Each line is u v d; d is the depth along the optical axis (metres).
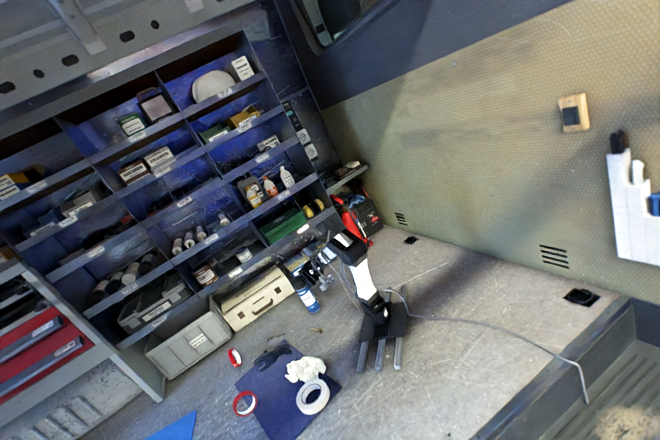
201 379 1.602
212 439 1.229
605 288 1.002
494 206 1.202
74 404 1.627
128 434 1.496
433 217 1.597
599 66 0.698
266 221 2.035
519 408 0.839
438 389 0.978
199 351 1.746
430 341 1.147
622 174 0.751
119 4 1.365
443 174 1.344
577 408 0.926
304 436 1.055
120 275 1.655
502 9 0.806
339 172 1.844
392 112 1.395
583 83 0.741
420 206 1.641
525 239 1.166
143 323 1.597
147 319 1.600
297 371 1.278
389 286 1.538
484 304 1.176
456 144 1.185
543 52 0.773
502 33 0.827
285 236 1.725
